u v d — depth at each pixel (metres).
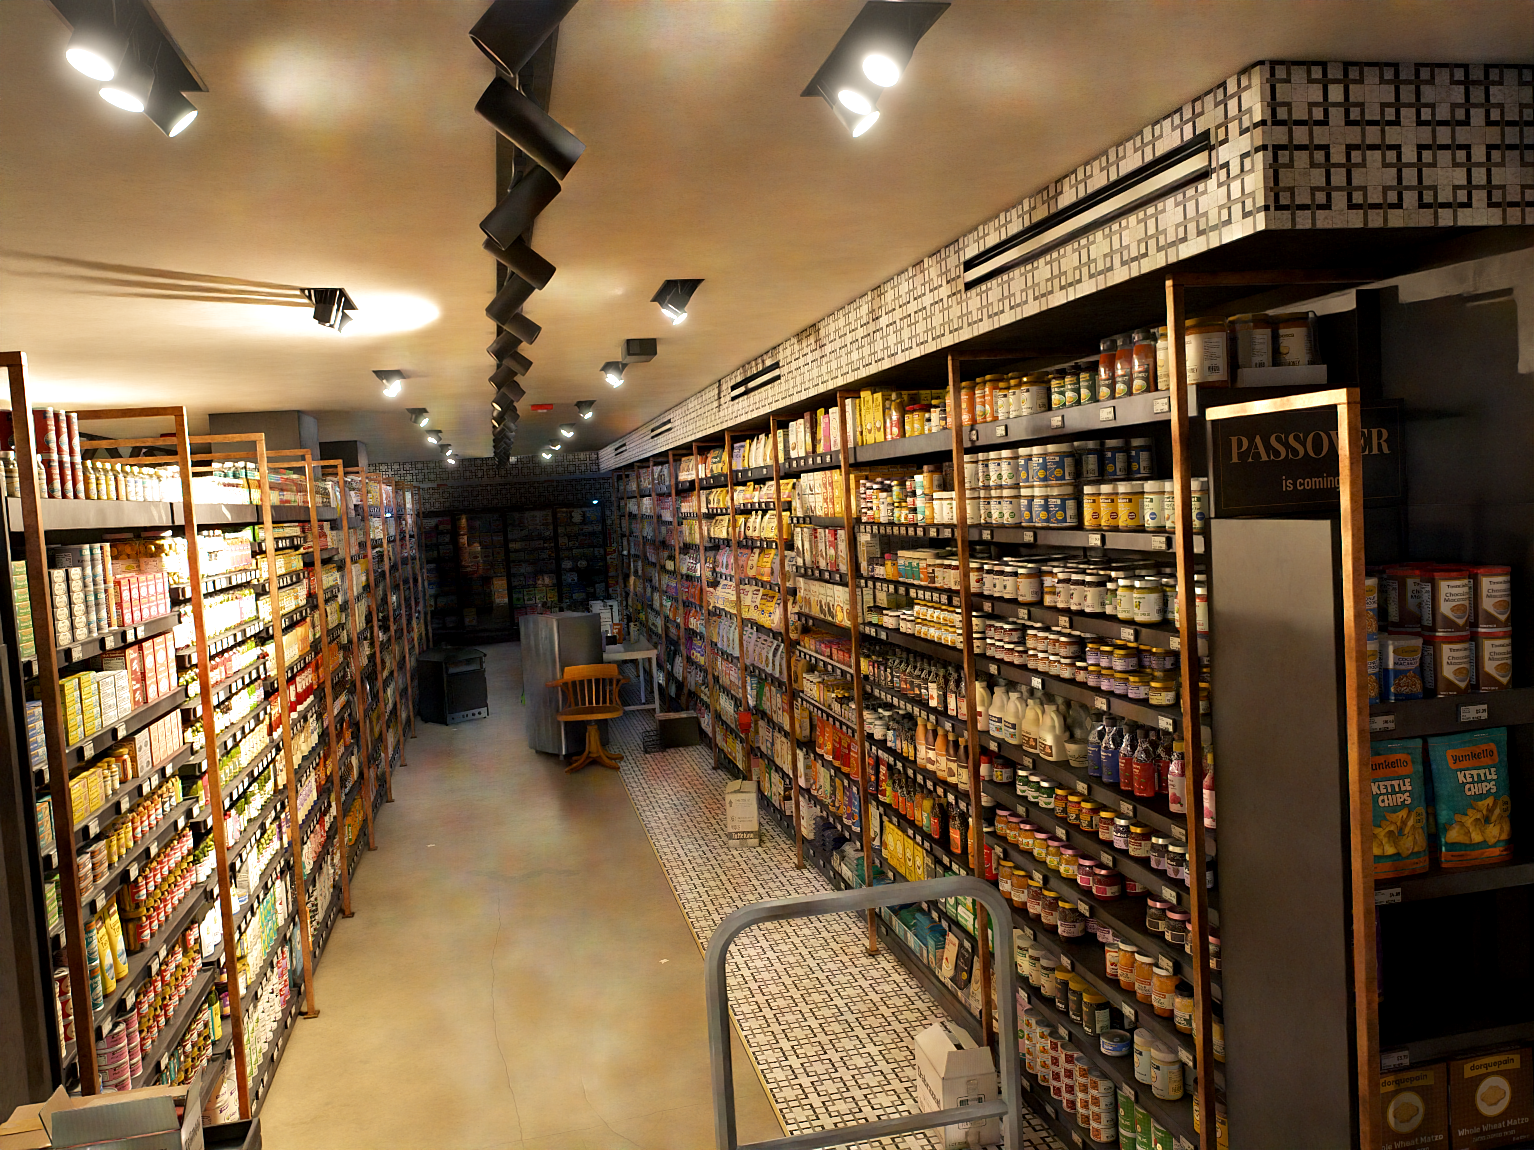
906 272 3.996
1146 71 2.171
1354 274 2.757
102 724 3.003
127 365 5.124
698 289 4.138
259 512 5.054
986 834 4.129
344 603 7.618
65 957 2.724
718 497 8.738
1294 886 2.471
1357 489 2.221
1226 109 2.249
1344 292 2.904
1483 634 2.408
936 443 4.308
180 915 3.493
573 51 1.905
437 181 2.598
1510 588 2.416
